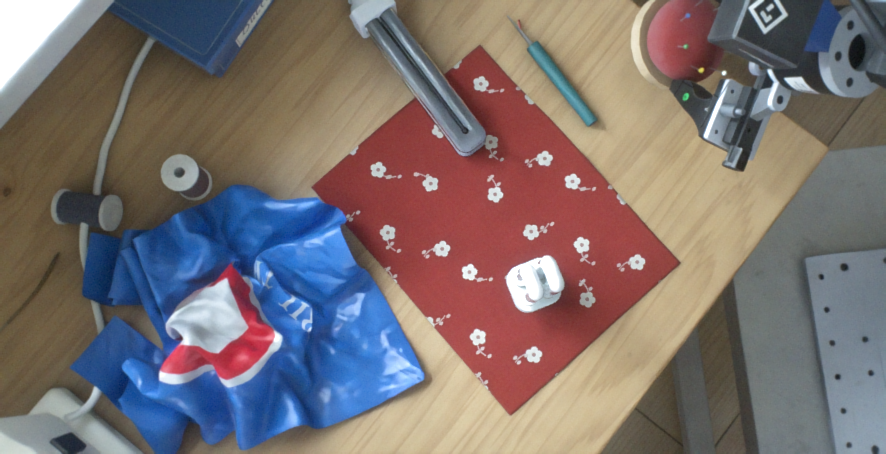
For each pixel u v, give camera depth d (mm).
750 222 783
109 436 730
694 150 792
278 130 793
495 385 763
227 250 755
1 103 598
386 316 768
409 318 771
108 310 772
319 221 759
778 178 789
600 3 810
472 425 759
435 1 810
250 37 805
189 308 712
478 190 786
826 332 1037
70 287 774
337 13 808
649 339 769
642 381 765
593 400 762
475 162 789
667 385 1504
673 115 796
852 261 1048
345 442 757
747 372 1041
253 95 798
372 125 794
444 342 769
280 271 750
